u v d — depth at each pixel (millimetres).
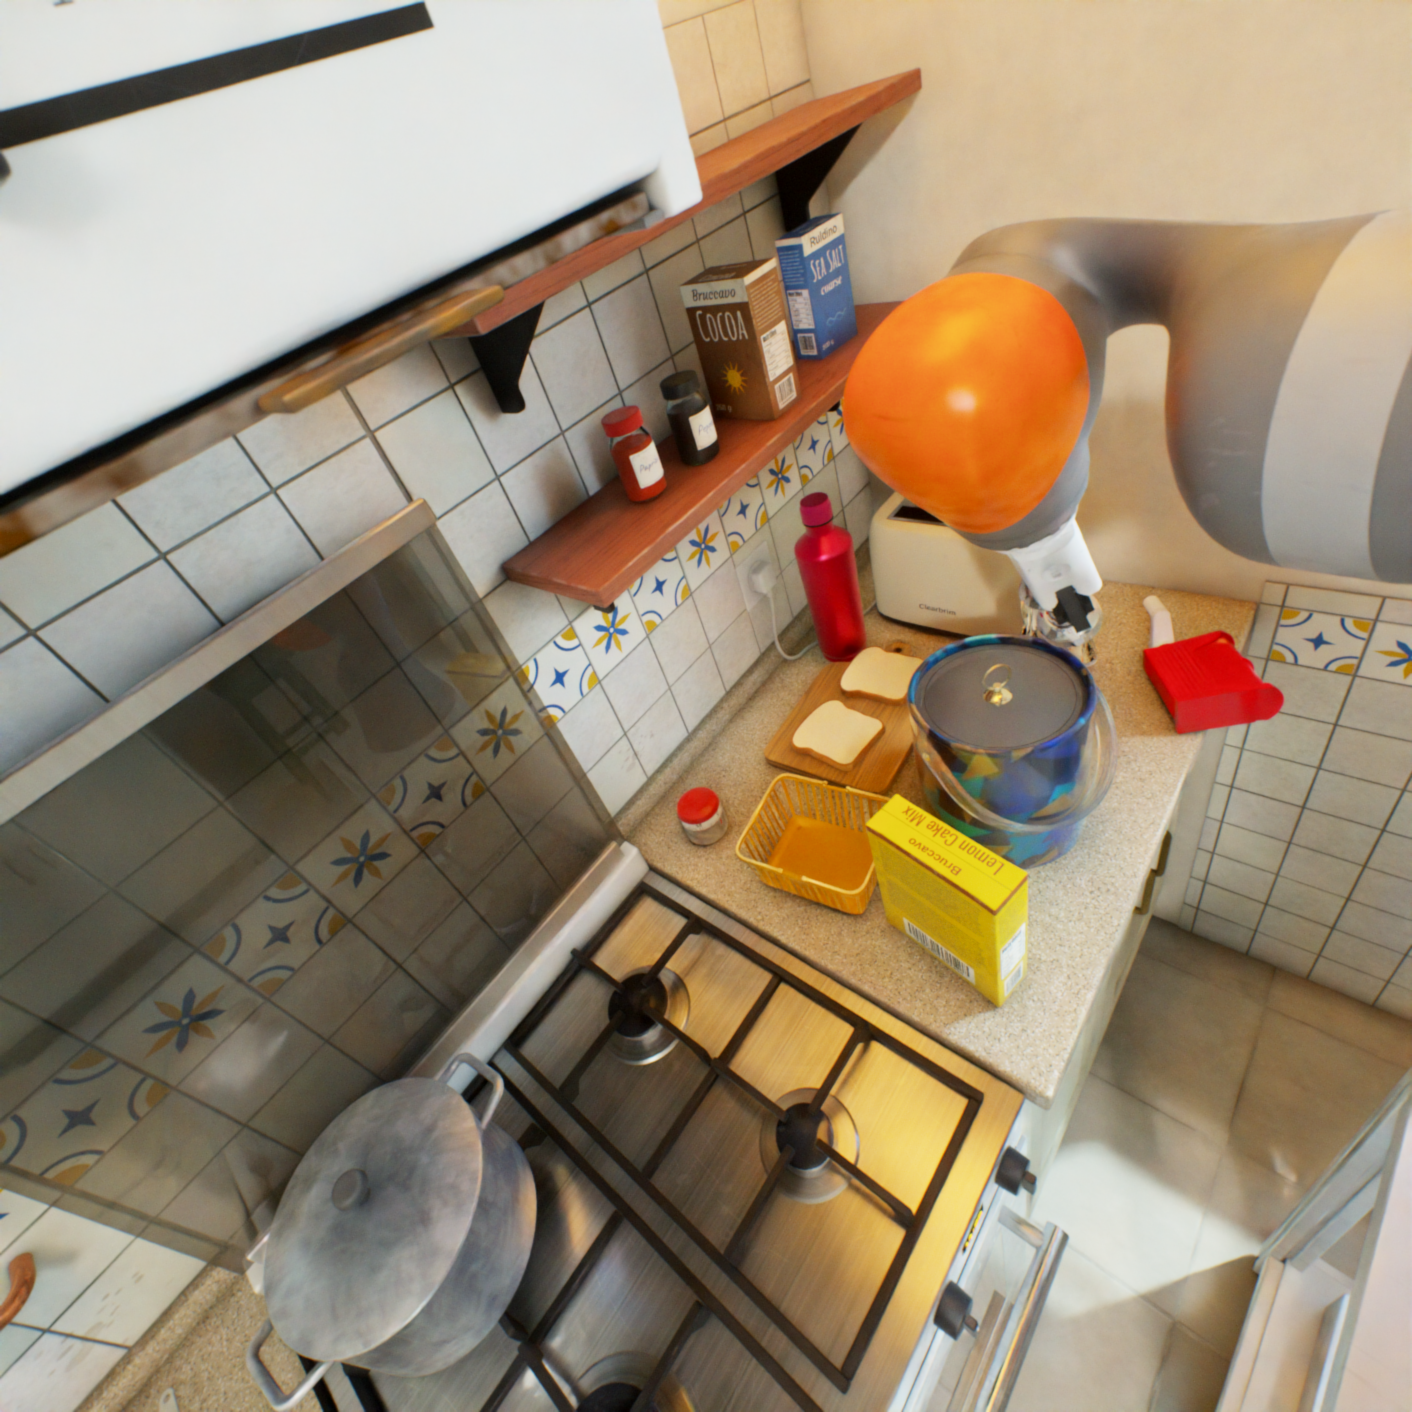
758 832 1001
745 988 856
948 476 396
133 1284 698
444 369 702
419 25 206
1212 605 1062
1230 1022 1439
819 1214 674
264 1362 705
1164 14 732
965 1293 642
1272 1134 1297
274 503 621
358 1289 577
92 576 543
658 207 291
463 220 229
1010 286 379
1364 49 668
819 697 1137
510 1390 646
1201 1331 1148
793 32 928
